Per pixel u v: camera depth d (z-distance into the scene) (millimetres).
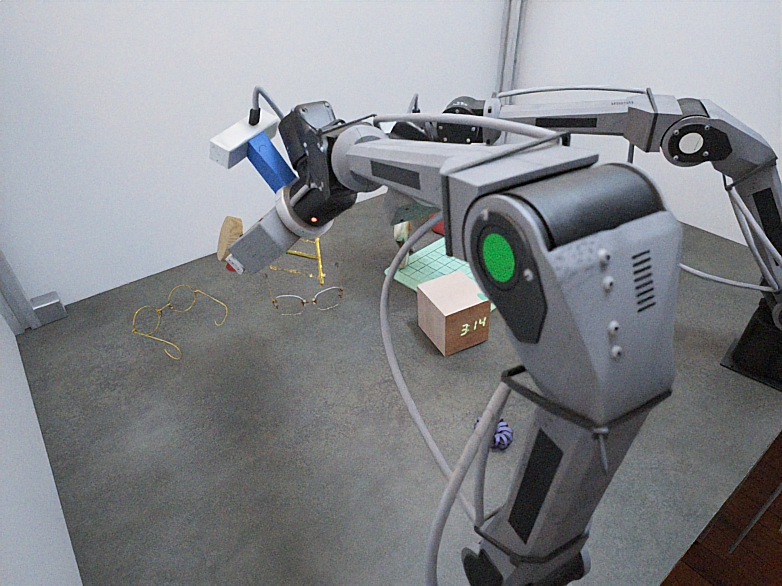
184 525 556
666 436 641
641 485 586
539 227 213
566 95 1196
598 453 256
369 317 845
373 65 1047
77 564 523
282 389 717
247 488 591
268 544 537
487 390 709
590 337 218
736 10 877
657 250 230
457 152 298
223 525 555
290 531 548
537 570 345
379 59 1049
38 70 711
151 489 592
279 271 962
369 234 1072
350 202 529
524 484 311
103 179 829
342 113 1055
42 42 699
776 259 567
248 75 897
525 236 214
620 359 228
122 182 849
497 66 1274
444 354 763
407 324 829
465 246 259
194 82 846
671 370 245
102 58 751
